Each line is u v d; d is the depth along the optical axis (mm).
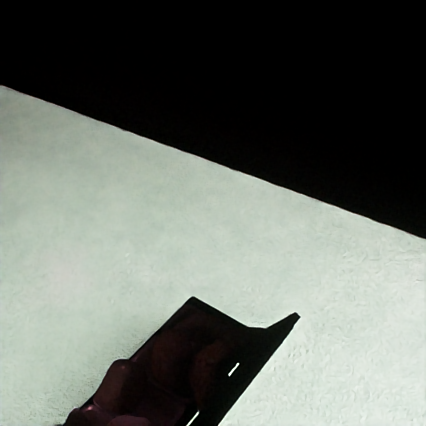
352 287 932
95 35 1090
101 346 838
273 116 1002
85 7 1047
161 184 1122
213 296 913
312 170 1051
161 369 639
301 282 938
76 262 962
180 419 648
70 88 1264
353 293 923
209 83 1024
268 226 1038
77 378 798
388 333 865
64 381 794
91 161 1174
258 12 858
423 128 857
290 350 839
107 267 955
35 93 1356
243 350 610
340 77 867
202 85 1037
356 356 833
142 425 561
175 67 1040
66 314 881
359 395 786
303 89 922
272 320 879
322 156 1011
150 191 1106
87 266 956
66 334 853
